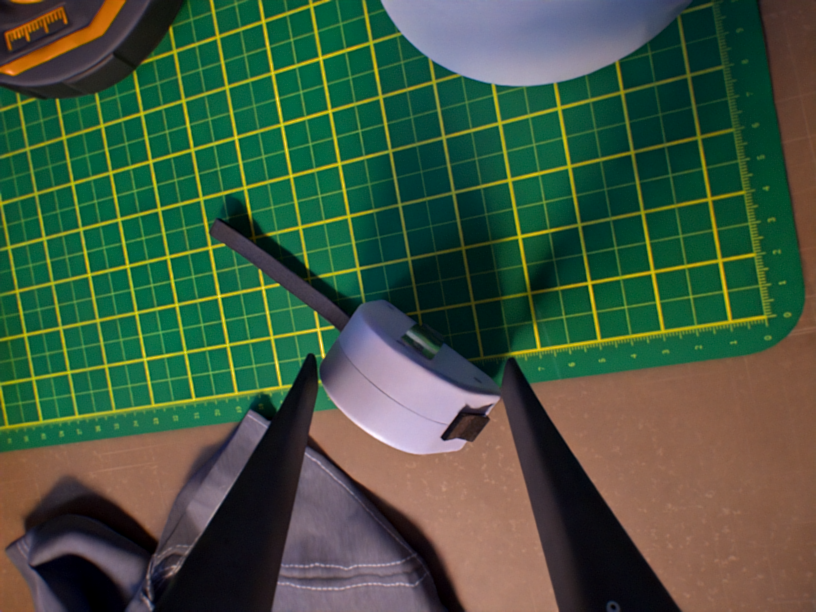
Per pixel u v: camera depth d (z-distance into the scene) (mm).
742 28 186
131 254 251
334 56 222
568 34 162
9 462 280
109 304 256
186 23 238
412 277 219
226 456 239
